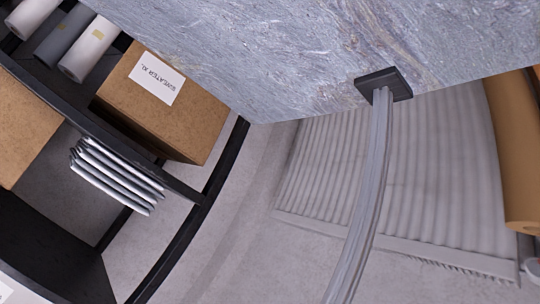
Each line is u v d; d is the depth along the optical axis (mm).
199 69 437
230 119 1089
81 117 550
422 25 104
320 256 455
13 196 810
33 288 385
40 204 862
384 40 145
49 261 516
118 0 431
